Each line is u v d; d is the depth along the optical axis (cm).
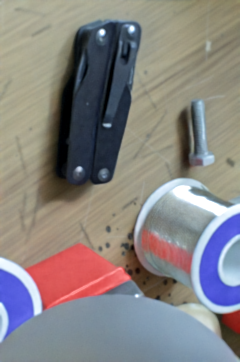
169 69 42.4
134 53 38.1
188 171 45.6
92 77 37.3
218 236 39.0
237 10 44.3
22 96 37.2
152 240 43.1
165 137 43.7
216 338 8.8
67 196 40.6
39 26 36.6
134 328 7.6
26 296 32.6
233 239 39.7
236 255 42.7
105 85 38.0
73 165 38.2
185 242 40.1
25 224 39.5
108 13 38.8
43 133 38.5
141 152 42.9
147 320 8.0
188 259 39.7
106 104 38.3
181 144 44.6
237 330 49.9
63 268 39.1
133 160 42.7
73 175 38.3
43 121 38.3
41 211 39.9
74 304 8.7
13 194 38.5
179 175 45.3
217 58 44.4
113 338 7.3
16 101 37.1
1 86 36.3
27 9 36.0
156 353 6.9
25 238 39.8
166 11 41.1
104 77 37.8
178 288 48.1
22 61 36.6
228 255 43.3
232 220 39.3
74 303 8.8
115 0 38.9
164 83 42.5
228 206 40.7
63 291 36.7
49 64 37.6
